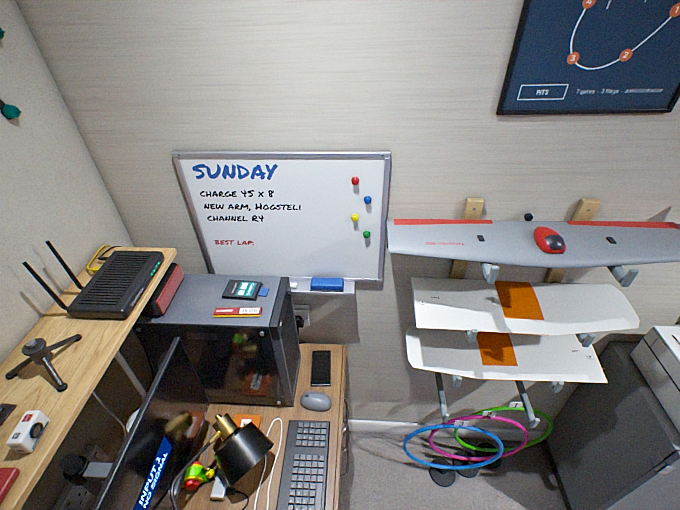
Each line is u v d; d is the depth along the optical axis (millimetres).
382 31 800
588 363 1200
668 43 775
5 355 806
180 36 835
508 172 985
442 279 1177
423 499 1710
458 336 1292
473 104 882
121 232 1181
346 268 1229
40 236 886
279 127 951
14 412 709
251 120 945
